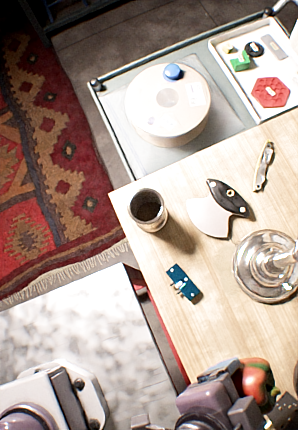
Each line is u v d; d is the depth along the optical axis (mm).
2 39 1982
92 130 1756
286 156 683
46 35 1833
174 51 921
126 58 1833
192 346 624
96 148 1724
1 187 1745
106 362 795
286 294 614
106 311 823
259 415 353
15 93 1867
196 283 650
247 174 685
